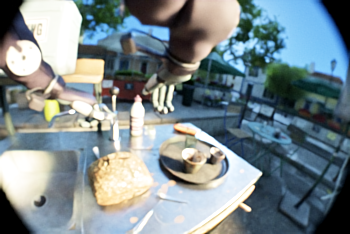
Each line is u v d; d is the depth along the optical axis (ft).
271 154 6.505
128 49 0.447
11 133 0.894
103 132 1.744
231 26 0.365
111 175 0.763
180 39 0.448
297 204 2.382
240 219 2.579
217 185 1.107
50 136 1.250
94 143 1.429
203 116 6.939
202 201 0.908
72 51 1.009
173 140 1.849
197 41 0.431
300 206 2.361
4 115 0.782
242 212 2.816
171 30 0.447
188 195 0.965
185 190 1.019
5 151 0.645
